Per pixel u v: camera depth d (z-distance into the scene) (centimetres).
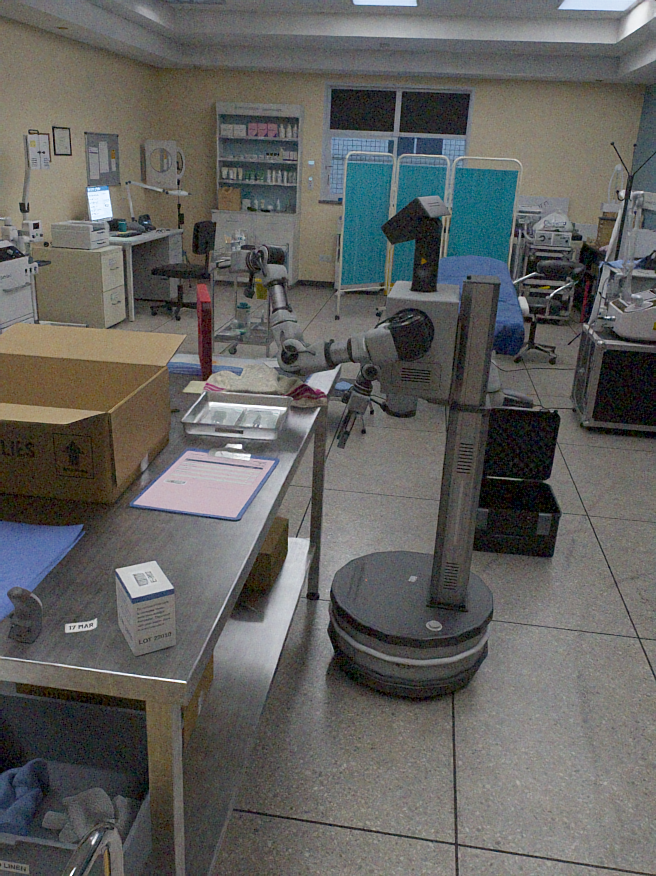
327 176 922.0
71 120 701.2
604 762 211.7
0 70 582.6
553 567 313.5
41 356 177.2
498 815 192.9
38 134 588.6
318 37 747.0
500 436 340.8
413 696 228.4
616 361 454.8
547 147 865.0
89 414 136.8
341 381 480.1
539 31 704.7
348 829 186.8
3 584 119.4
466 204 714.3
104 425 142.7
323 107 885.4
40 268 656.4
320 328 726.9
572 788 202.4
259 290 601.5
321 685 237.1
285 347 205.7
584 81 831.8
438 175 717.1
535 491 344.7
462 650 227.5
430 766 207.5
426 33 719.0
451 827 188.8
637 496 385.7
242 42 805.8
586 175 869.0
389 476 395.6
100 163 766.6
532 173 876.7
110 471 146.0
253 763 205.6
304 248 944.6
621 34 677.7
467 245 726.6
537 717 227.8
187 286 916.0
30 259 568.7
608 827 190.9
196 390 220.7
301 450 182.7
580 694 238.6
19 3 523.2
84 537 135.6
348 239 742.0
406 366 204.0
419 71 813.6
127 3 634.8
